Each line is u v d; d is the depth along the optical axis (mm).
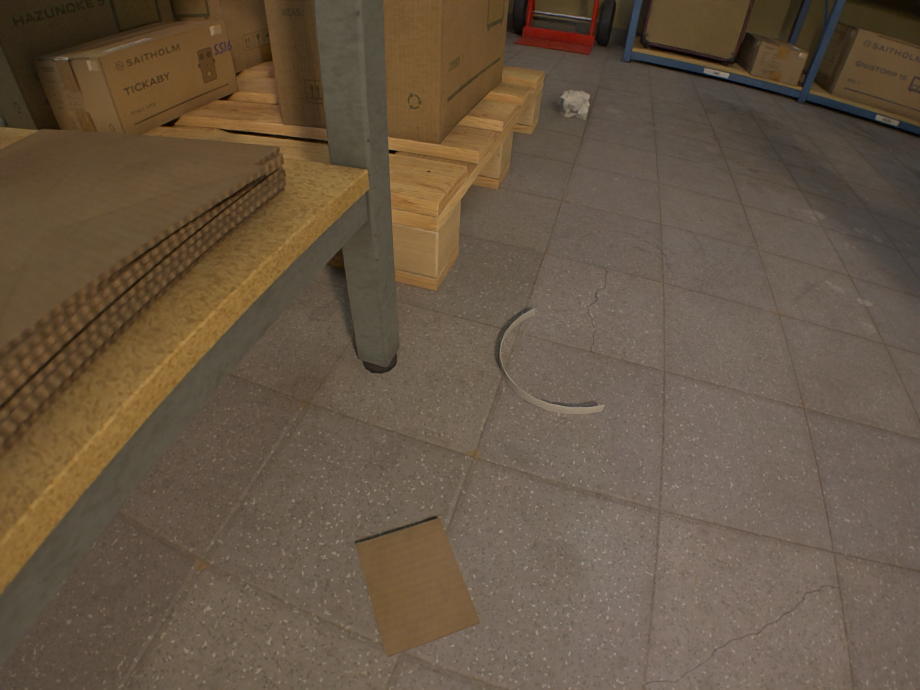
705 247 801
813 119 1629
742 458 480
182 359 221
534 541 412
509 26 2465
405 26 597
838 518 423
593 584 383
